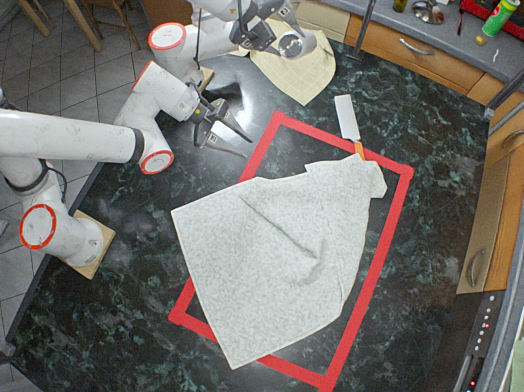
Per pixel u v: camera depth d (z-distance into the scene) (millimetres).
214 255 856
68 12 2319
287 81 1033
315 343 782
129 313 812
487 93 1108
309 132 971
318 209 890
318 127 977
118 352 778
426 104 1004
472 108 1002
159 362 771
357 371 755
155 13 1631
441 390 850
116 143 561
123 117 671
